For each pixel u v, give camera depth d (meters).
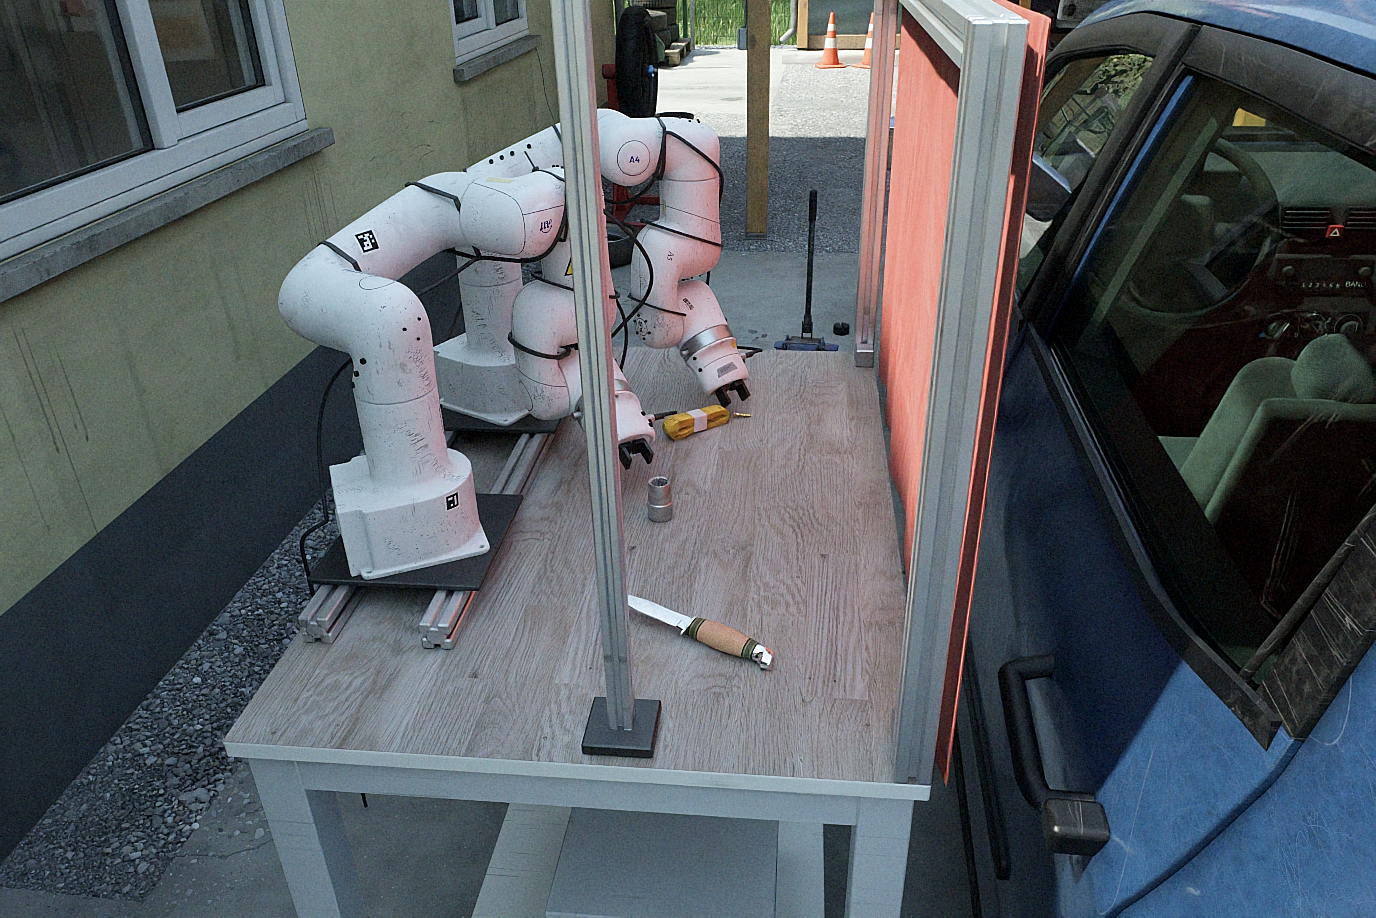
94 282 1.949
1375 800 0.567
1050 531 1.122
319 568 1.030
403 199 1.077
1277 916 0.615
